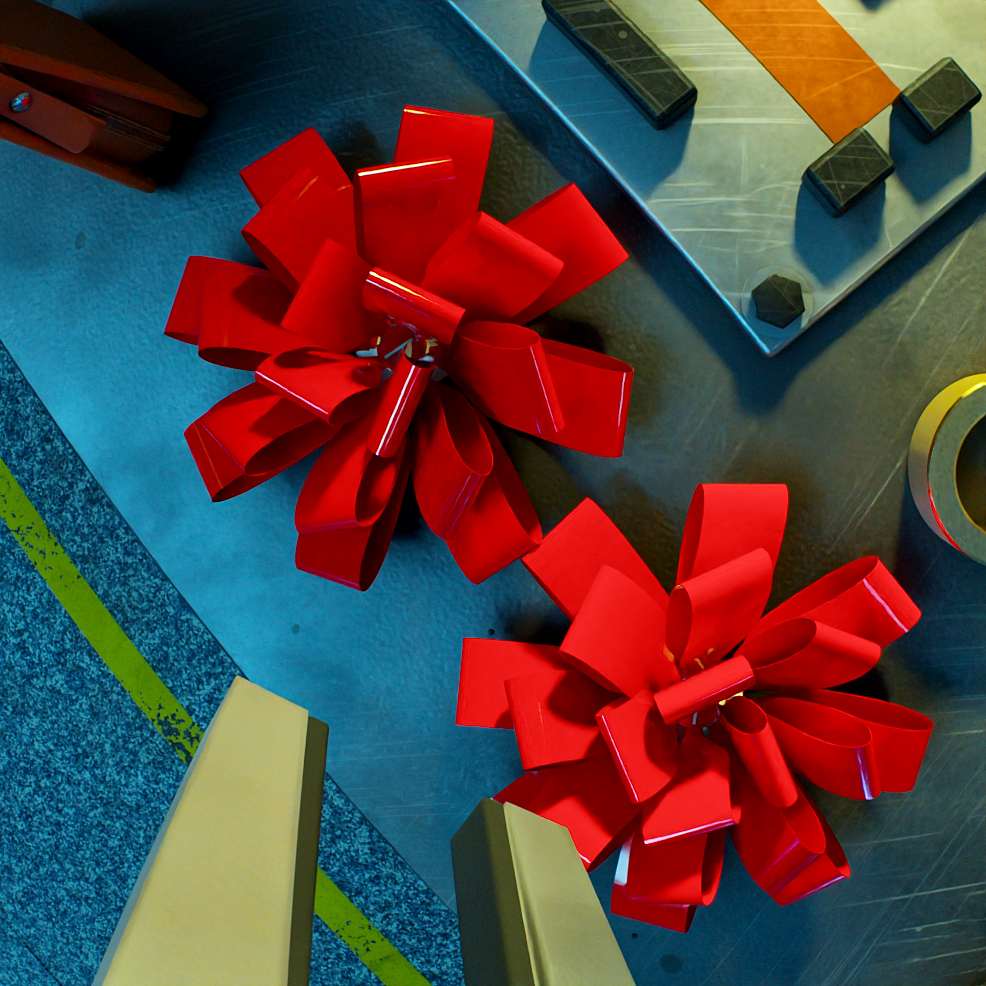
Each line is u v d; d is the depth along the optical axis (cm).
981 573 23.4
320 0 24.3
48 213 26.6
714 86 22.1
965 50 20.8
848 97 21.5
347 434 23.9
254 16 24.6
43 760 131.4
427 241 22.5
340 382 21.8
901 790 22.9
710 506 22.1
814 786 24.9
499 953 5.9
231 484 24.9
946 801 24.3
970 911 24.6
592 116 22.8
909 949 25.0
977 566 23.4
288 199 21.6
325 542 24.3
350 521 21.9
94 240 26.4
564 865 7.0
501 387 21.8
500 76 23.8
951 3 20.6
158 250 26.1
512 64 22.9
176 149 25.6
